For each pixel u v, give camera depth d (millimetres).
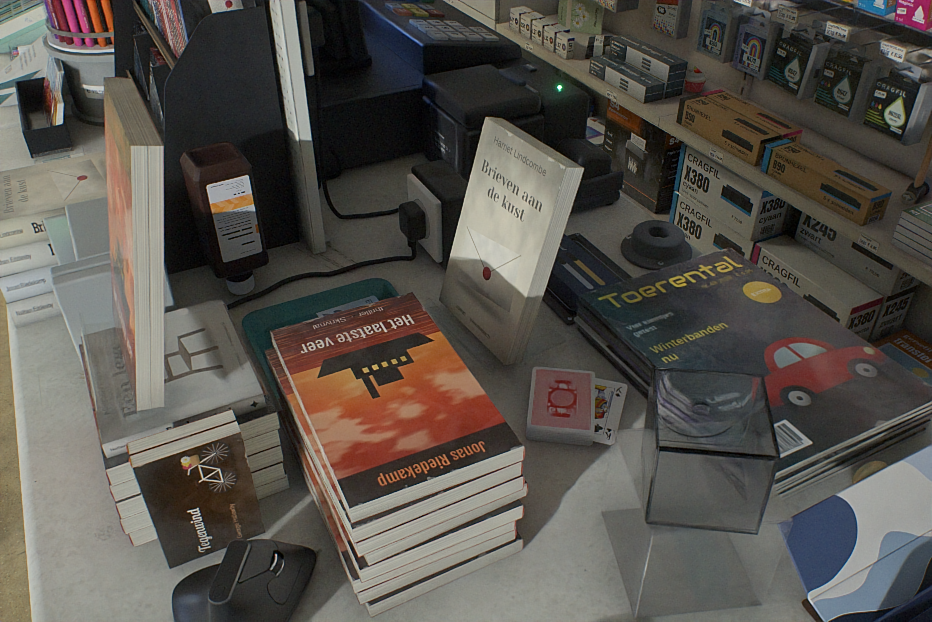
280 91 941
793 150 2095
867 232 1913
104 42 1268
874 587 615
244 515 652
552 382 798
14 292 880
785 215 2381
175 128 894
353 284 935
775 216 2352
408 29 1243
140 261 548
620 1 2681
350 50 1180
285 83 908
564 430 745
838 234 2225
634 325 817
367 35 1376
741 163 2205
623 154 2880
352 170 1209
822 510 624
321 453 598
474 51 1232
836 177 1973
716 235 2493
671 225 1015
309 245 1033
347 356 667
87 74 1298
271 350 698
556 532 672
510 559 651
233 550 574
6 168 1221
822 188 2005
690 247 1017
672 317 828
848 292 2152
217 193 846
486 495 593
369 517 552
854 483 643
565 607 616
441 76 1149
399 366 656
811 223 2299
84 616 612
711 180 2444
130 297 579
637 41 2702
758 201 2287
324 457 588
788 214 2372
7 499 2014
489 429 598
